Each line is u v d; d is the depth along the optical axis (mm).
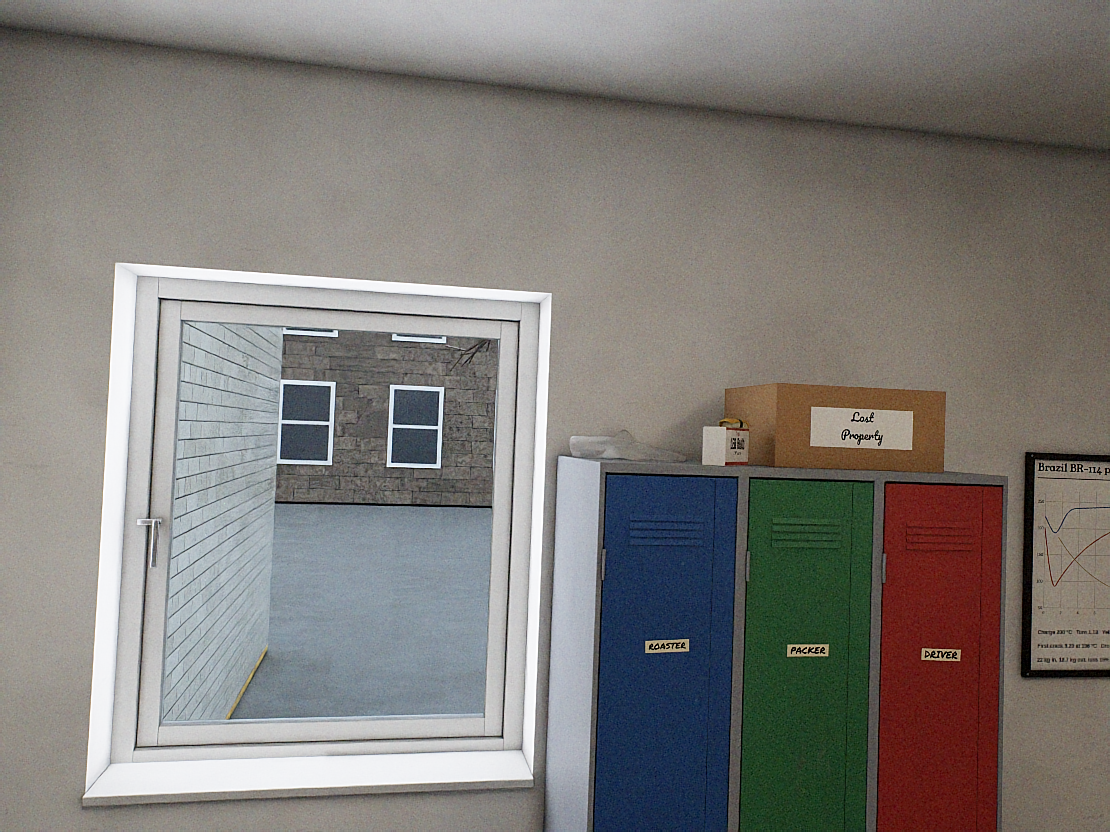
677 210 2250
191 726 2184
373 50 1995
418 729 2287
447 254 2138
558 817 1977
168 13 1859
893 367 2354
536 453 2302
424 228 2128
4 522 1945
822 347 2317
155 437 2182
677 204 2250
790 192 2309
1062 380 2449
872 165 2354
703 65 2005
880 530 1842
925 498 1863
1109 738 2452
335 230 2089
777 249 2299
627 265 2222
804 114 2280
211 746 2186
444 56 2010
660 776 1743
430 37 1917
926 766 1850
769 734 1787
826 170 2329
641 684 1739
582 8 1760
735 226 2278
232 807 2021
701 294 2257
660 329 2235
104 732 2078
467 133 2153
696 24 1810
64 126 1984
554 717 2070
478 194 2155
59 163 1980
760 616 1789
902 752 1841
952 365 2387
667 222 2244
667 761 1746
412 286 2162
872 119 2298
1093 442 2463
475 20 1829
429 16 1820
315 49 2003
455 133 2147
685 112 2259
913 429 1943
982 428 2400
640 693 1738
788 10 1738
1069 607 2429
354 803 2071
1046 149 2453
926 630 1857
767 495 1797
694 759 1756
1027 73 1991
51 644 1958
